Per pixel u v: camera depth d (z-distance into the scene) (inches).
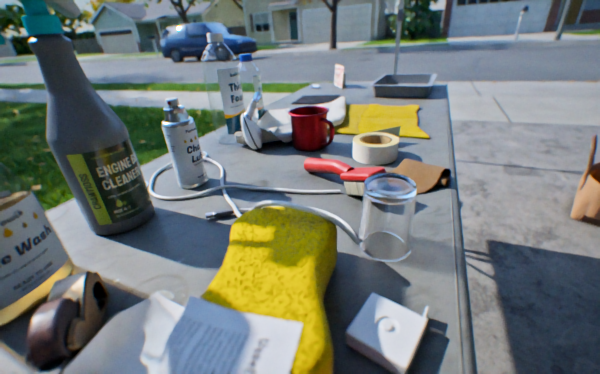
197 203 18.31
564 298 44.79
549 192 71.75
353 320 10.30
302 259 9.79
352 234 11.99
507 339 39.64
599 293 45.20
